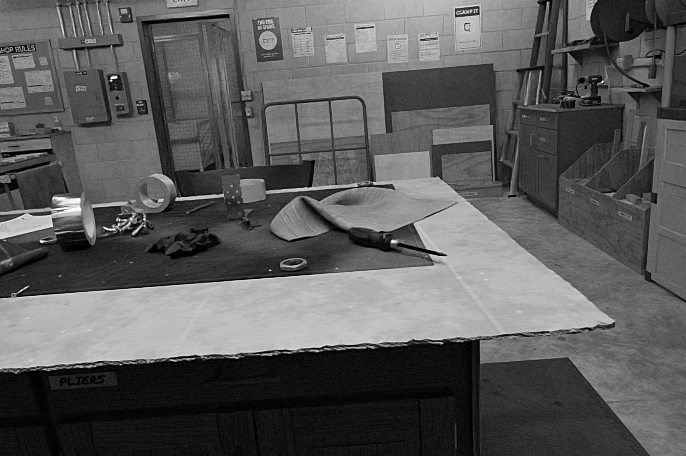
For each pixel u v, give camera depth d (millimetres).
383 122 5329
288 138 5364
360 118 5324
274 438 835
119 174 5813
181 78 8620
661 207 2771
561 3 4983
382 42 5448
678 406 1858
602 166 4066
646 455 1626
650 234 2880
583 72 4641
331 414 824
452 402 818
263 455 843
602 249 3478
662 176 2728
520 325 567
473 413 826
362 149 5288
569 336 2408
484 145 5265
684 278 2623
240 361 800
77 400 817
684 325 2421
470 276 719
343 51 5470
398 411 823
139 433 833
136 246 1008
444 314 609
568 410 1872
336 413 824
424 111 5308
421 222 1015
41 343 621
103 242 1058
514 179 5177
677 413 1822
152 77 5583
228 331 612
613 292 2836
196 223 1155
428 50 5467
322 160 5296
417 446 846
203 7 5360
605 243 3430
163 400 817
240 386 811
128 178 5823
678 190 2617
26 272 900
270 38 5436
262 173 1888
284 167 1874
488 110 5301
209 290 748
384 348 794
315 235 973
